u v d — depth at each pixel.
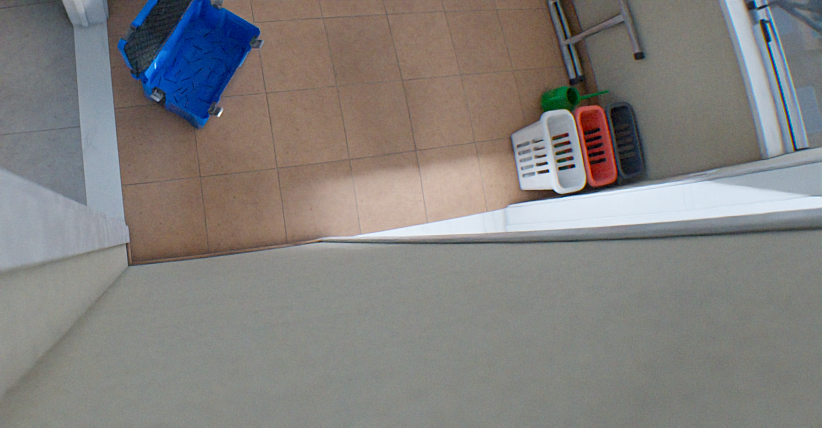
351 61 2.270
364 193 2.149
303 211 2.135
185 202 2.144
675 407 0.145
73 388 0.365
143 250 2.104
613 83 2.056
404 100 2.234
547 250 0.658
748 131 1.322
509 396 0.217
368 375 0.306
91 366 0.432
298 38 2.291
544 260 0.582
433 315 0.435
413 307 0.489
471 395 0.232
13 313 0.412
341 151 2.187
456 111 2.224
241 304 0.704
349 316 0.507
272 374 0.347
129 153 2.186
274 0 2.329
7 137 2.199
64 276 0.663
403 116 2.219
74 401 0.332
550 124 2.040
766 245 0.308
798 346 0.140
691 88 1.589
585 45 2.217
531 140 2.148
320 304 0.609
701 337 0.197
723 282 0.265
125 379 0.380
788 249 0.273
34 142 2.195
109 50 2.278
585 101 2.238
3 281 0.398
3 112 2.222
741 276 0.261
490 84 2.252
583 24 2.215
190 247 2.107
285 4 2.325
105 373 0.404
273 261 1.403
